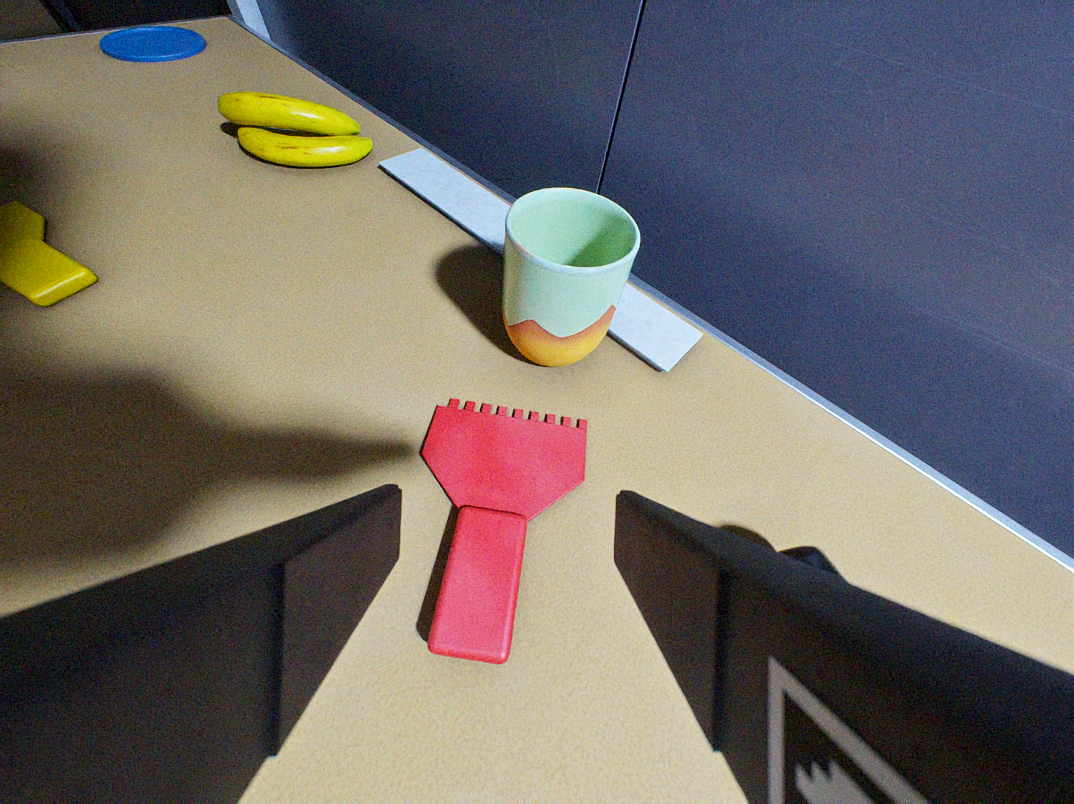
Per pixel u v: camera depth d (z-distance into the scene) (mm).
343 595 63
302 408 262
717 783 177
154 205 363
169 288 309
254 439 247
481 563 204
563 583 217
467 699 185
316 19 655
